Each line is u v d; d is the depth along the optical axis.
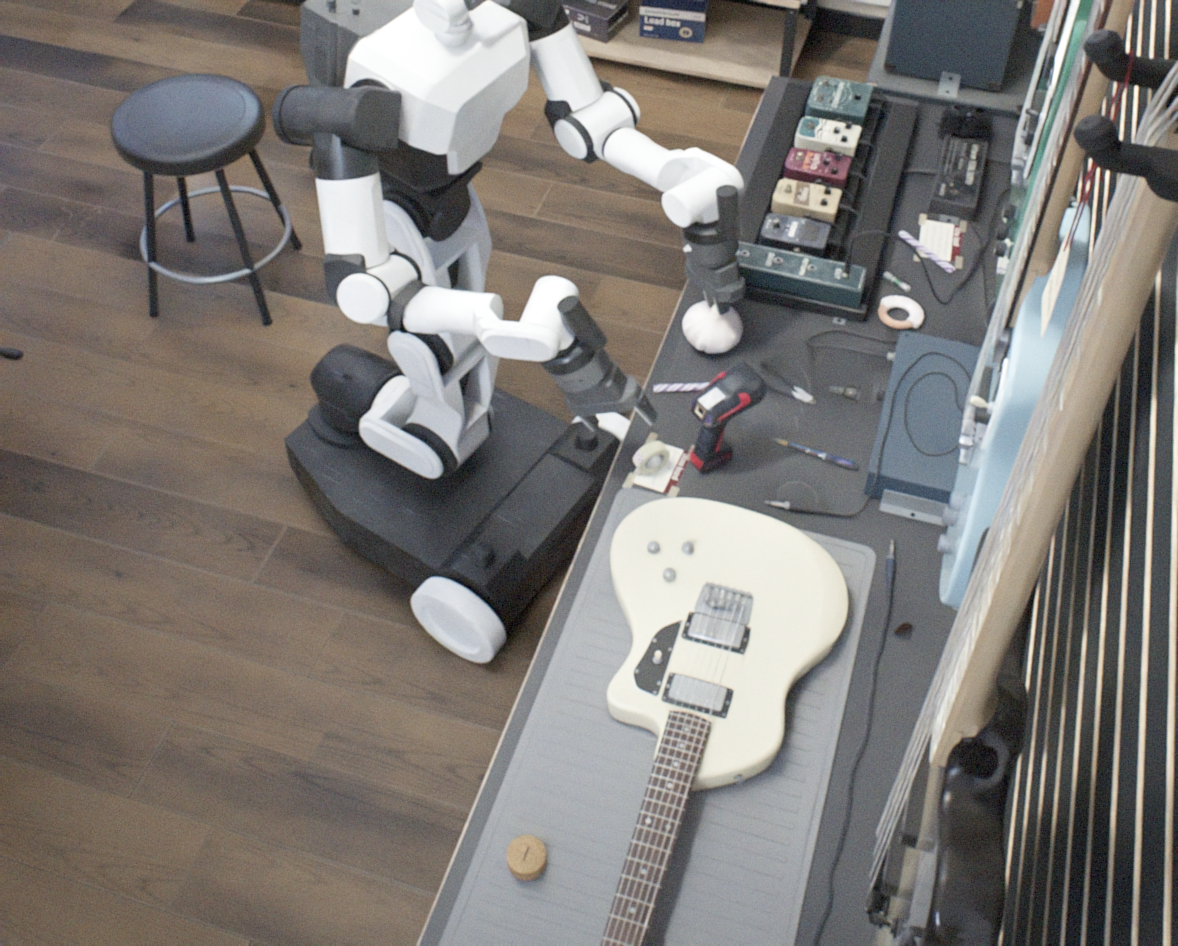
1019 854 1.362
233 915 2.446
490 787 1.847
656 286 3.659
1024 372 1.207
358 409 2.937
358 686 2.781
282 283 3.640
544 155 4.062
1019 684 0.996
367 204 2.056
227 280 3.390
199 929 2.427
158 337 3.486
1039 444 0.764
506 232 3.806
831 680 1.970
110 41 4.454
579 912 1.725
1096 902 0.999
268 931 2.427
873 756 1.890
